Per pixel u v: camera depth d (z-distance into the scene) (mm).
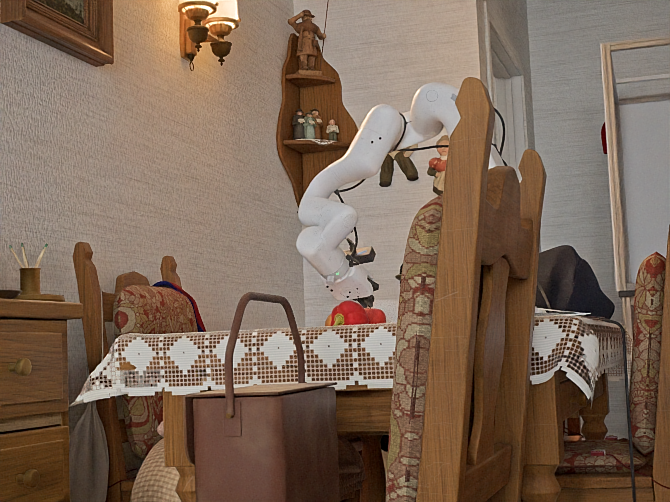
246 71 3754
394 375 1163
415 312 1139
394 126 2392
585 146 5437
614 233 3934
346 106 4179
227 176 3529
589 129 5438
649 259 2169
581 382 1521
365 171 2377
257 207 3765
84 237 2649
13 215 2370
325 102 4190
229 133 3571
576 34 5499
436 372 1076
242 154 3667
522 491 1663
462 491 1082
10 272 2344
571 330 1574
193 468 1843
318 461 1385
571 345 1572
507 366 1494
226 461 1243
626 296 3902
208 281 3330
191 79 3313
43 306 1701
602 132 5371
